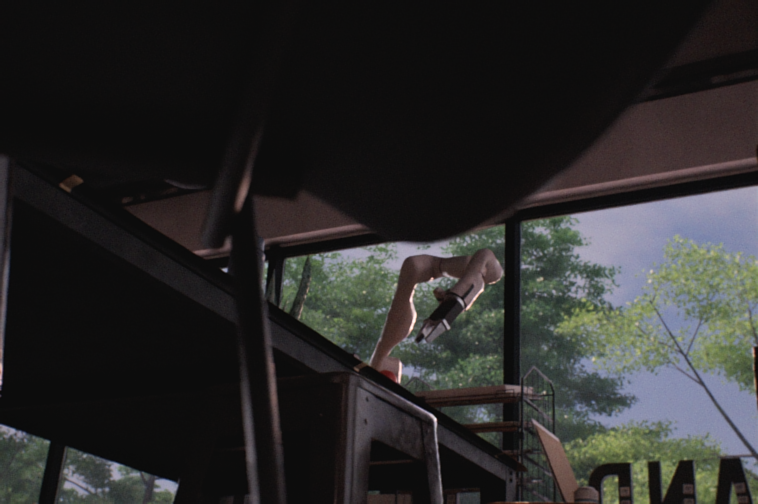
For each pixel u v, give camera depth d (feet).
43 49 1.656
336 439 4.811
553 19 1.310
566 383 104.079
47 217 5.198
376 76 1.599
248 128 1.669
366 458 4.889
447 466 10.874
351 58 1.580
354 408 4.916
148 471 11.354
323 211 20.857
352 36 1.528
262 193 2.027
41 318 7.251
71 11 1.531
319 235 20.936
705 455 89.574
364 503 4.768
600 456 92.547
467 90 1.510
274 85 1.560
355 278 115.674
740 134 17.175
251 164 1.811
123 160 1.924
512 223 18.806
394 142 1.739
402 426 5.315
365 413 4.990
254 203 2.114
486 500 10.532
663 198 17.889
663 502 15.453
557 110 1.428
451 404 15.702
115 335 7.495
